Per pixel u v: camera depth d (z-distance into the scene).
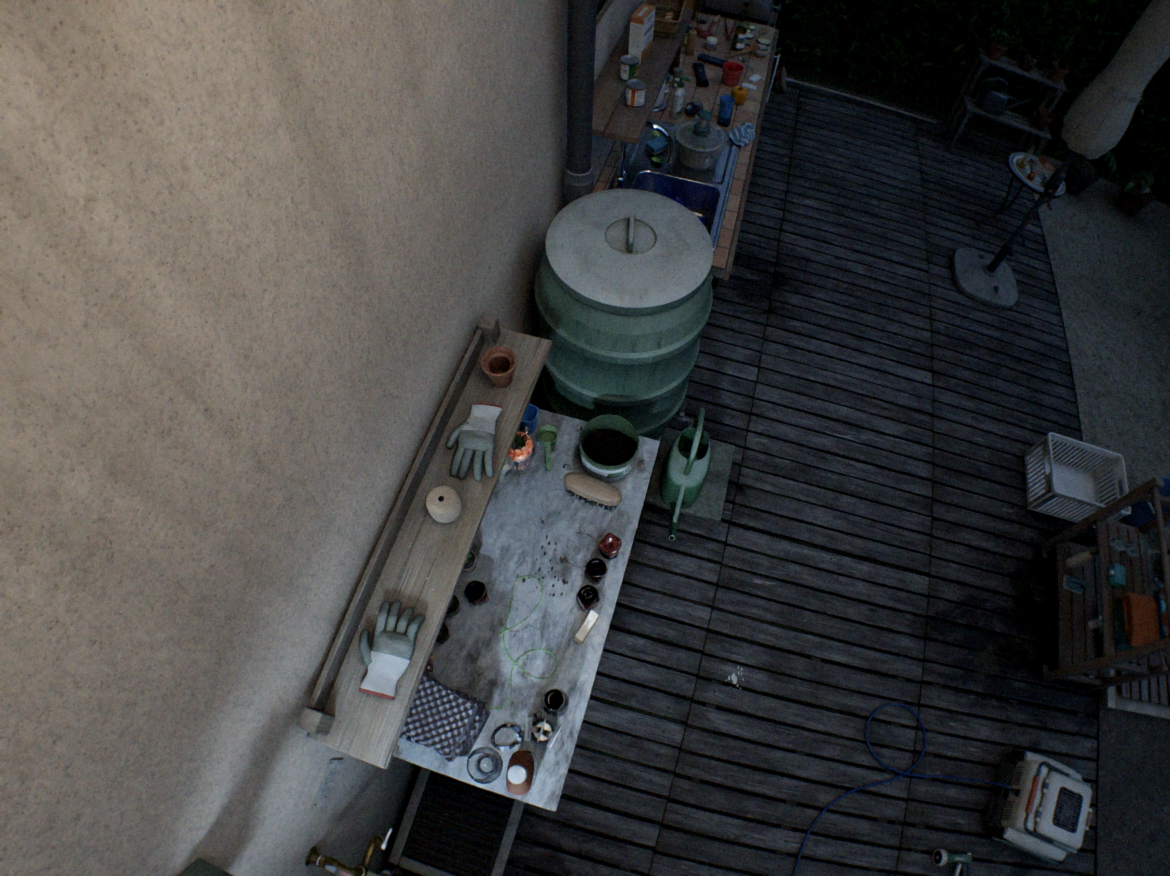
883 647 2.489
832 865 2.061
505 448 1.495
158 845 0.745
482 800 2.112
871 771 2.238
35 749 0.517
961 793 2.180
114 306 0.537
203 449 0.729
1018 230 3.195
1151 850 2.020
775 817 2.156
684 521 2.755
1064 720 2.311
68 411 0.510
